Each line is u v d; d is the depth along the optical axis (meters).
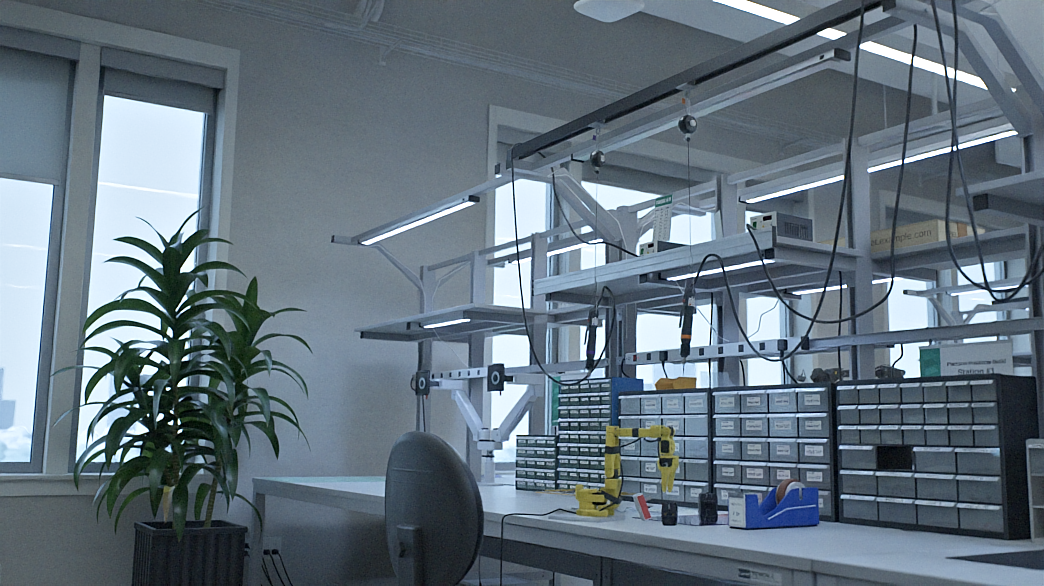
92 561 4.853
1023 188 2.271
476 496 2.392
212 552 4.494
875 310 8.143
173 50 5.323
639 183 7.111
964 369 2.712
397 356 5.835
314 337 5.579
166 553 4.395
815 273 3.338
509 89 6.469
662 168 7.131
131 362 4.347
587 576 3.999
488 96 6.377
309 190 5.662
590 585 6.370
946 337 2.847
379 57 5.993
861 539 2.363
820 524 2.768
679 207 4.299
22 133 5.006
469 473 2.414
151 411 4.516
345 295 5.706
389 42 6.041
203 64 5.425
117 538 4.924
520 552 4.433
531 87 6.564
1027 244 2.592
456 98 6.248
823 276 3.307
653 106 7.112
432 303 5.621
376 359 5.763
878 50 4.825
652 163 7.086
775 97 7.796
